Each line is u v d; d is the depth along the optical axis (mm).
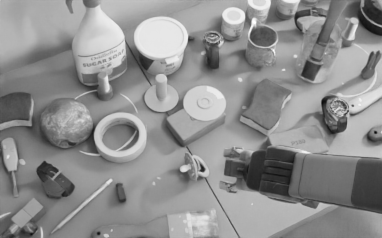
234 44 1254
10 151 1080
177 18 1291
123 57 1158
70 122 1066
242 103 1169
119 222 1021
